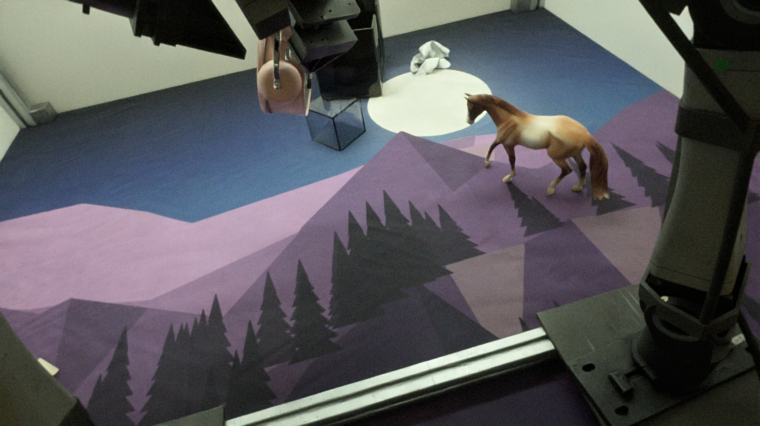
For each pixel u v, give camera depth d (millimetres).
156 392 547
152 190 836
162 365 572
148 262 705
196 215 770
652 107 824
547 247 628
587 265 599
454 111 896
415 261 640
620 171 717
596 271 591
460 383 496
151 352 588
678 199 312
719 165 280
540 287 584
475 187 733
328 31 442
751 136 250
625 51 937
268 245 699
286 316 601
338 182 785
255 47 1115
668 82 848
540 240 639
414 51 1102
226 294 641
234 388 538
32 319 653
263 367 553
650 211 651
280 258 676
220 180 832
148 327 617
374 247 668
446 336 551
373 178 781
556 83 922
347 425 491
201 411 523
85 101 1104
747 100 249
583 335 492
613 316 503
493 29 1134
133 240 746
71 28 991
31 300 679
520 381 501
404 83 999
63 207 834
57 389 322
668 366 415
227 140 925
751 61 237
